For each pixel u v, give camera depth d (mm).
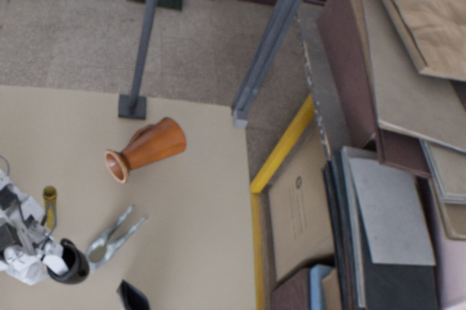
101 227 898
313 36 962
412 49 658
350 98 848
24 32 2103
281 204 1473
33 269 623
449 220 607
